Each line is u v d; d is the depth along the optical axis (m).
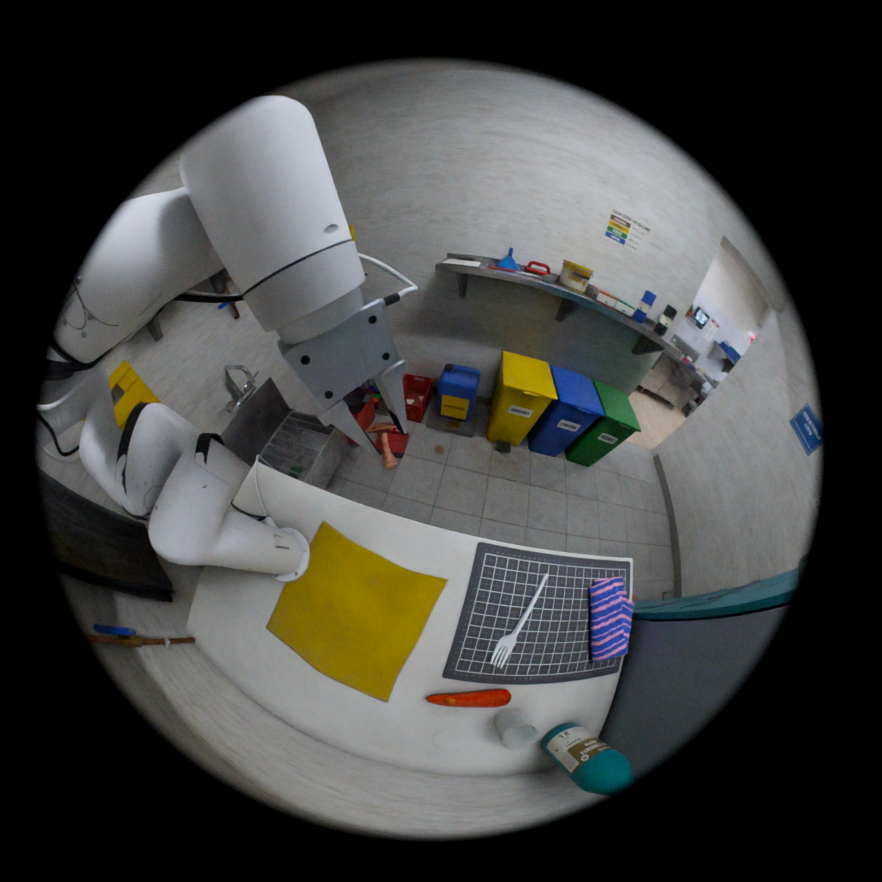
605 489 1.429
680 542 0.975
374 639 0.294
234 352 0.718
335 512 0.438
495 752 0.127
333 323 0.100
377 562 0.383
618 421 1.039
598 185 0.303
